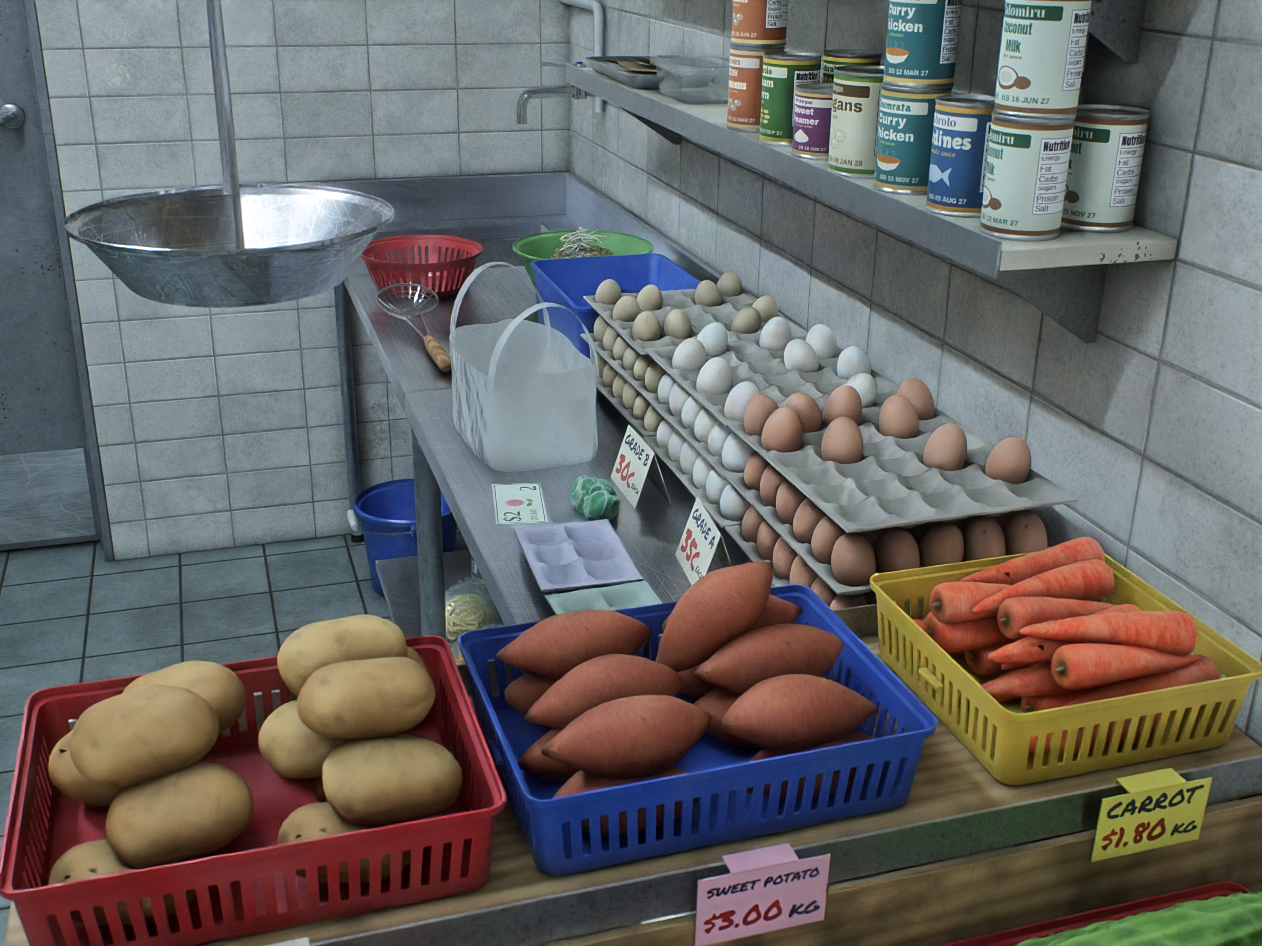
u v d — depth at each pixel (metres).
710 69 2.341
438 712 1.103
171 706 0.879
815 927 0.982
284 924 0.890
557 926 0.920
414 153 3.215
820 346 1.825
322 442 3.403
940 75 1.423
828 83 1.696
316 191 1.291
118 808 0.863
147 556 3.372
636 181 2.852
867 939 1.002
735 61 1.836
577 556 1.550
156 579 3.265
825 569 1.380
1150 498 1.369
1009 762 1.041
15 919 0.899
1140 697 1.041
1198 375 1.284
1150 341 1.345
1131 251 1.279
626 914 0.935
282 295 1.121
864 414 1.617
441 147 3.230
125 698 0.884
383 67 3.124
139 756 0.862
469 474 1.820
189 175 3.080
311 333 3.296
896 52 1.426
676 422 1.775
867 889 0.984
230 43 3.007
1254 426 1.222
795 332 1.974
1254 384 1.216
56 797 1.011
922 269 1.756
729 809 1.019
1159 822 1.050
